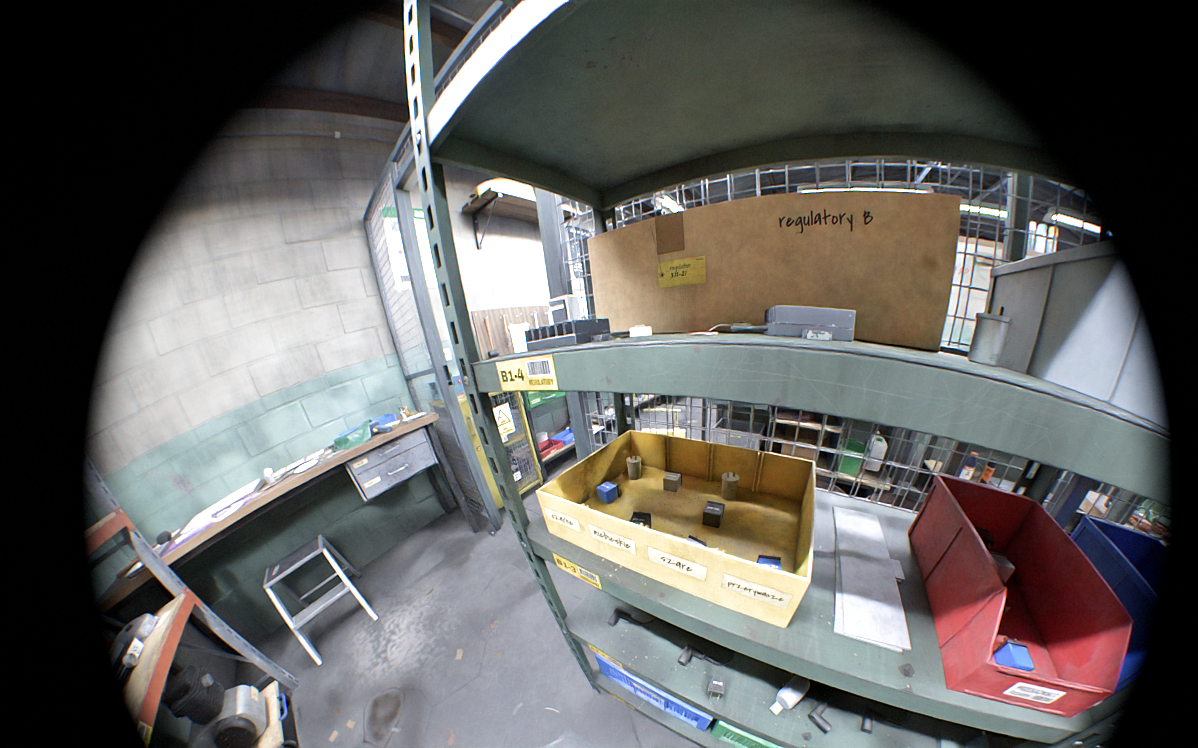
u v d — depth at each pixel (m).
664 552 0.330
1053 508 0.236
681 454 0.583
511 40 0.078
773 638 0.273
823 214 0.209
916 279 0.189
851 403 0.128
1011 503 0.236
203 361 0.563
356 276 1.098
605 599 0.714
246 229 0.511
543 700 0.881
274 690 0.630
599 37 0.097
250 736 0.408
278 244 0.678
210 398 0.635
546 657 1.038
